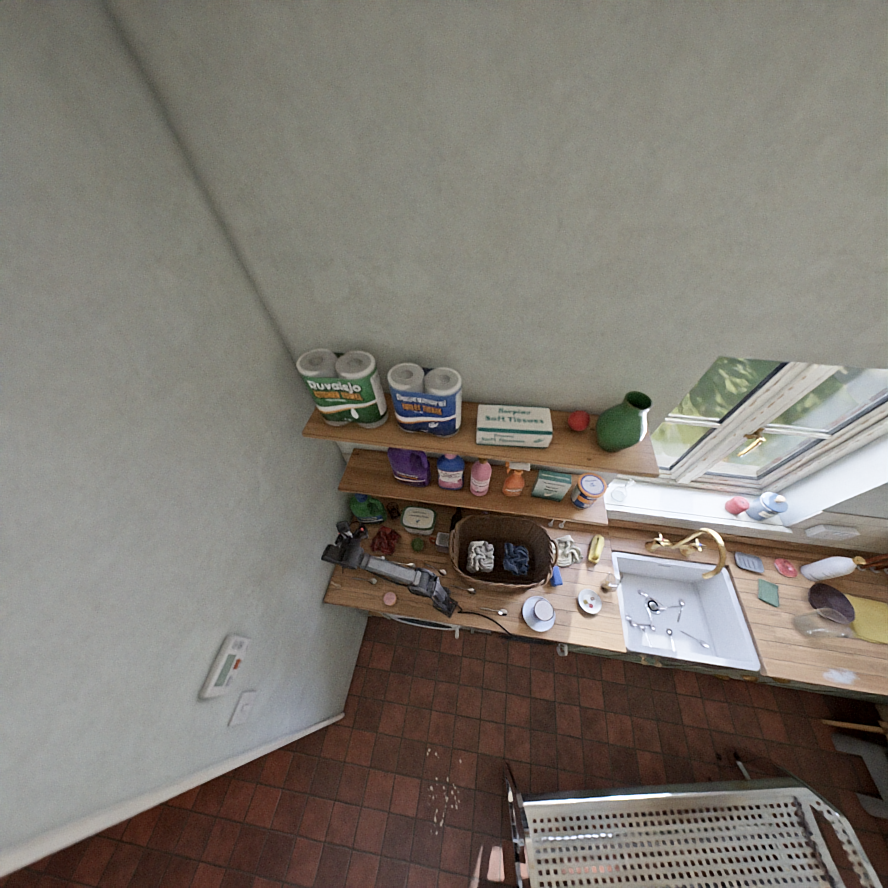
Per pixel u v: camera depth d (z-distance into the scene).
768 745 1.865
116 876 1.593
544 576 1.395
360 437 1.003
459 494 1.311
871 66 0.436
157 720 0.717
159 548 0.674
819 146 0.502
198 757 0.850
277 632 1.152
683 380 0.899
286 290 0.848
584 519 1.244
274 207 0.688
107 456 0.560
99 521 0.560
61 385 0.489
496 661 2.112
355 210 0.670
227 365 0.794
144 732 0.689
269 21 0.480
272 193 0.666
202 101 0.564
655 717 1.941
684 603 1.692
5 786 0.479
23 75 0.416
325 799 1.746
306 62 0.508
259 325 0.886
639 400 0.857
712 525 1.554
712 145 0.518
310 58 0.504
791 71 0.449
